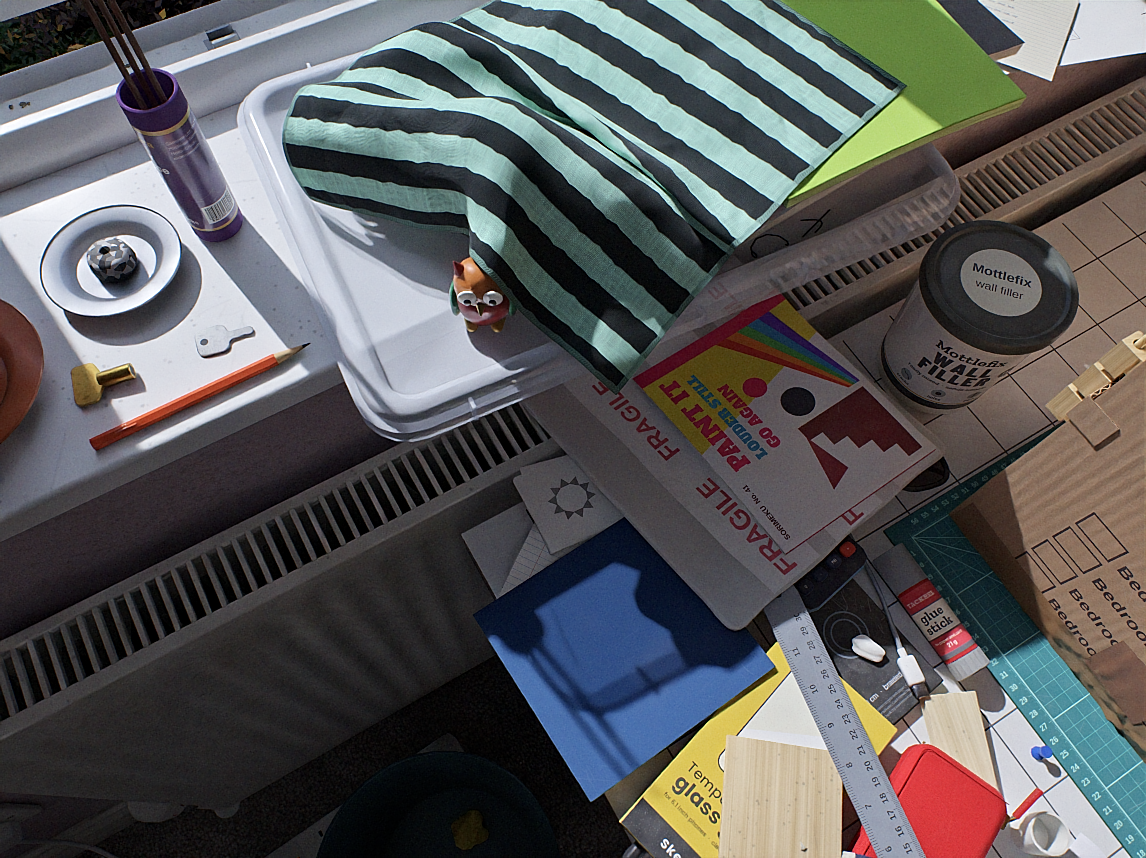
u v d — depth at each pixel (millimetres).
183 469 572
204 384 503
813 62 519
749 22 533
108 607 596
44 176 564
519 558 603
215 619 587
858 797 531
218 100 586
